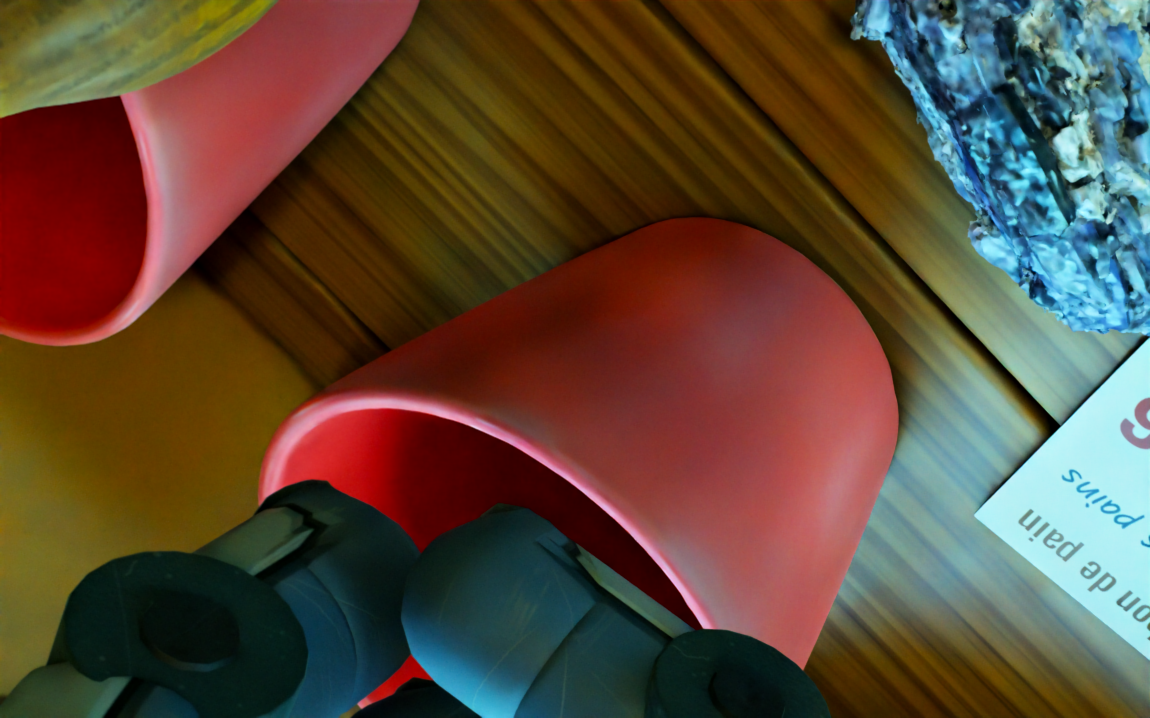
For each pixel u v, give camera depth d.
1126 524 0.380
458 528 0.129
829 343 0.363
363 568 0.131
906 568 0.420
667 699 0.122
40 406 0.426
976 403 0.382
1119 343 0.358
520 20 0.376
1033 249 0.297
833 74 0.350
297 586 0.126
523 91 0.386
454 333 0.330
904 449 0.398
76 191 0.371
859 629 0.439
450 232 0.421
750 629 0.316
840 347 0.365
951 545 0.409
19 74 0.210
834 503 0.350
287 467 0.339
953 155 0.306
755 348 0.345
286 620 0.123
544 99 0.385
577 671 0.124
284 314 0.464
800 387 0.349
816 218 0.372
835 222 0.371
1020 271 0.312
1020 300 0.362
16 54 0.210
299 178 0.432
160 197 0.306
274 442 0.333
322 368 0.470
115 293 0.341
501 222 0.412
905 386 0.388
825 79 0.352
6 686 0.394
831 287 0.374
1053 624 0.410
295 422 0.326
